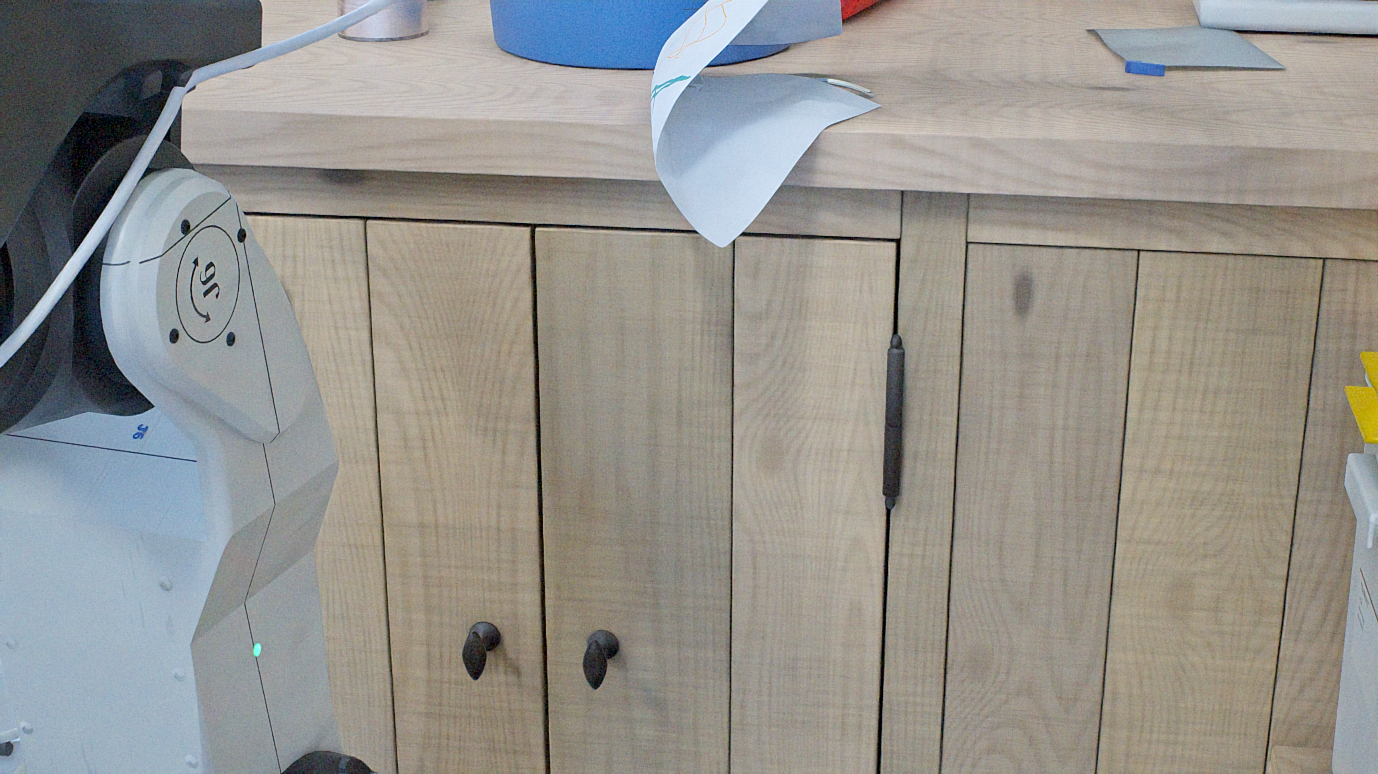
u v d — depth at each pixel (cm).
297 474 89.0
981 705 153.1
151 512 86.1
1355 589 136.7
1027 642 150.7
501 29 160.8
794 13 147.3
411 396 151.0
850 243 141.8
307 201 146.8
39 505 87.4
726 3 135.7
